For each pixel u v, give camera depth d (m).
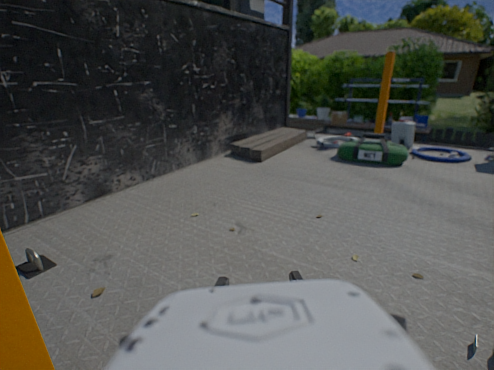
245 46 1.873
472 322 0.595
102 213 1.090
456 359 0.519
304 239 0.902
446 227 0.960
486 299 0.655
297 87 6.835
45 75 0.980
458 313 0.618
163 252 0.845
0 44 0.868
